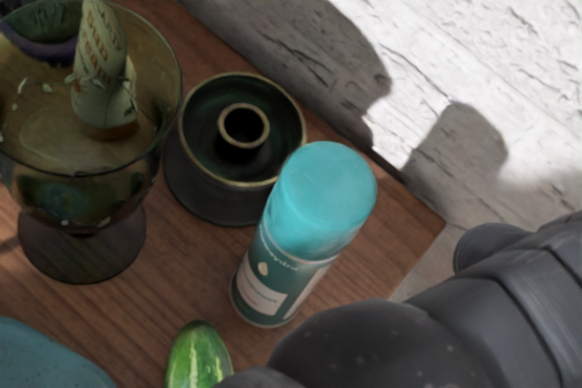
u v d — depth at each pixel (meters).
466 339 0.067
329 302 0.530
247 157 0.516
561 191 0.498
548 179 0.499
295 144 0.523
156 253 0.520
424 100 0.523
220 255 0.528
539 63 0.441
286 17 0.556
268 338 0.512
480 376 0.065
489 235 0.134
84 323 0.492
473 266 0.078
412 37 0.491
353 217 0.372
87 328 0.491
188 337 0.441
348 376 0.062
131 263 0.513
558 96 0.448
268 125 0.511
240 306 0.504
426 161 0.566
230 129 0.531
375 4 0.492
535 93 0.458
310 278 0.433
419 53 0.496
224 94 0.534
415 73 0.511
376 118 0.569
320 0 0.522
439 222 0.571
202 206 0.534
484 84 0.479
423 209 0.573
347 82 0.564
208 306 0.512
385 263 0.550
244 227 0.539
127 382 0.483
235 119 0.524
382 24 0.500
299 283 0.437
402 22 0.488
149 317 0.502
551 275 0.072
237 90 0.535
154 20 0.592
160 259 0.518
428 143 0.554
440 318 0.068
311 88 0.595
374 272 0.545
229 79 0.526
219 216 0.534
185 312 0.508
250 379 0.064
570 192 0.494
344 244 0.396
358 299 0.535
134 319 0.499
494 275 0.073
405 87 0.527
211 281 0.519
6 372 0.465
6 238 0.503
